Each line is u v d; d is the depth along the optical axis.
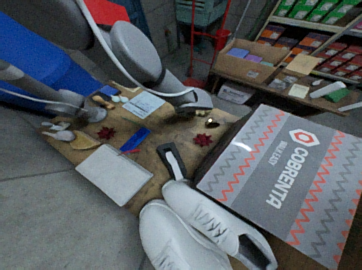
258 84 0.957
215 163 0.195
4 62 0.169
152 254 0.187
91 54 0.107
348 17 1.037
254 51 0.953
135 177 0.294
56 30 0.078
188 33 1.864
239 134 0.214
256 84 0.963
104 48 0.091
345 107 0.778
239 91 1.151
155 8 1.231
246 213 0.163
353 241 0.155
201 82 1.544
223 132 0.353
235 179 0.183
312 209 0.161
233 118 0.371
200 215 0.194
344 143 0.195
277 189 0.173
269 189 0.174
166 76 0.149
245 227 0.196
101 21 0.084
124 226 0.242
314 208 0.161
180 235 0.207
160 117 0.391
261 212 0.163
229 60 0.891
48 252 0.149
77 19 0.073
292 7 1.106
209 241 0.240
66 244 0.166
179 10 1.374
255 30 1.506
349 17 1.036
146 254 0.212
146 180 0.298
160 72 0.136
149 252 0.191
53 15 0.069
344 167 0.180
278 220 0.158
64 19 0.071
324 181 0.174
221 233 0.173
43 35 0.084
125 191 0.282
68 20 0.071
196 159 0.324
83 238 0.183
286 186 0.174
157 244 0.191
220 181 0.183
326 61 1.269
